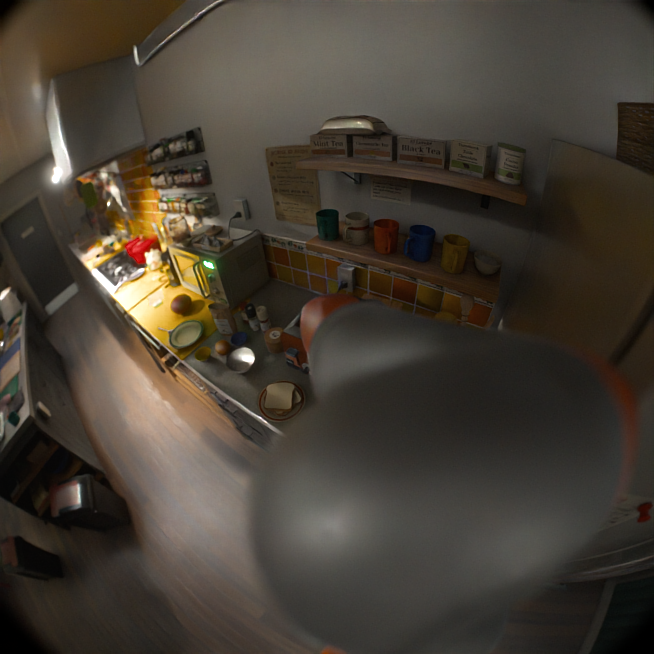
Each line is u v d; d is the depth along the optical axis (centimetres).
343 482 6.1
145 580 87.0
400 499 5.3
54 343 261.2
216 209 144.9
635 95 20.0
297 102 81.2
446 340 18.3
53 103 69.5
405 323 22.2
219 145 113.2
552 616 47.9
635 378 11.1
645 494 10.7
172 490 141.2
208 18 63.8
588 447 5.1
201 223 158.3
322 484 6.4
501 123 53.4
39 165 214.3
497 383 7.4
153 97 110.9
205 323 128.1
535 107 44.3
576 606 44.1
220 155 117.3
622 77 19.6
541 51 31.7
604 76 23.9
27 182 206.0
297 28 59.2
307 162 72.9
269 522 6.5
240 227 143.8
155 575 91.9
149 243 184.6
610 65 20.1
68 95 73.1
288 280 147.4
